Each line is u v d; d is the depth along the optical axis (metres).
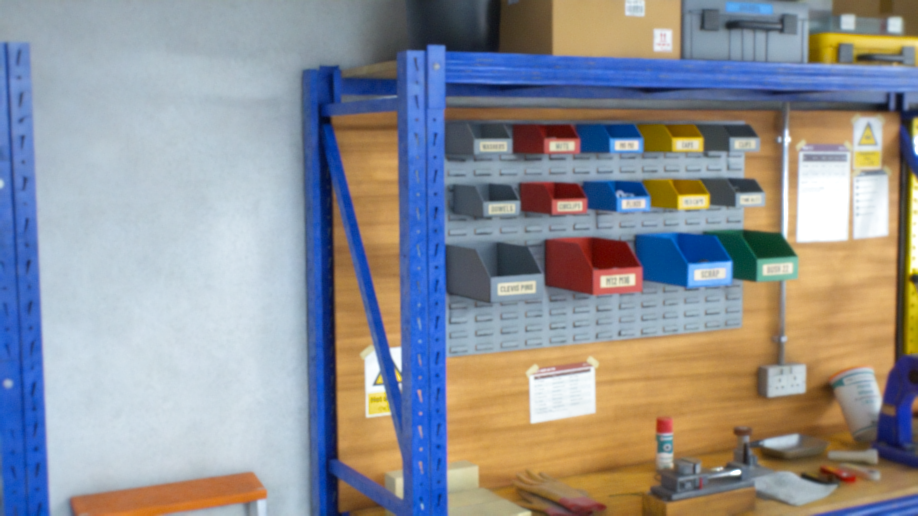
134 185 2.718
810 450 3.422
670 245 3.128
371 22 2.959
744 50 2.845
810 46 2.996
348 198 2.763
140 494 2.734
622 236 3.245
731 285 3.440
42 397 2.150
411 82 2.344
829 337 3.663
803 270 3.590
